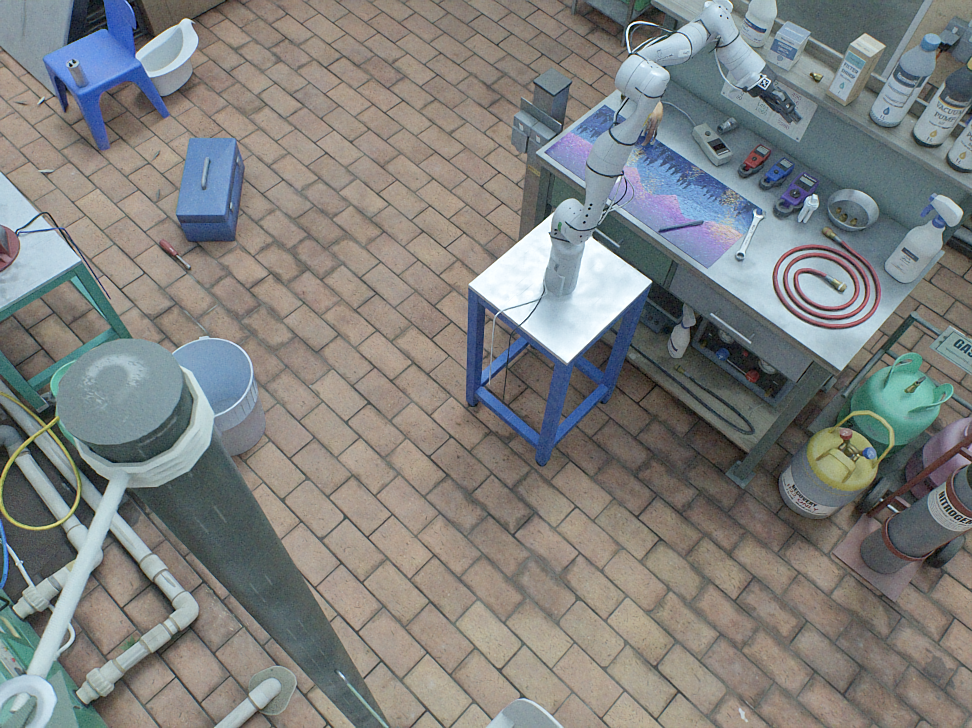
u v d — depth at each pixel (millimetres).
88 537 415
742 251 2383
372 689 2580
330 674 1067
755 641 2693
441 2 4209
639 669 2637
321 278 3345
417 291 3330
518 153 3718
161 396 428
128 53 3532
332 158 3667
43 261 2602
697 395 2907
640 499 2921
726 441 3045
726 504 2922
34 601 2573
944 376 3215
